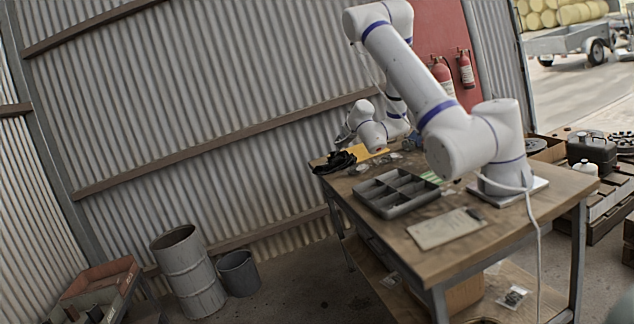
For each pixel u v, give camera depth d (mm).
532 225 893
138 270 2152
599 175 1872
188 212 2703
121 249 2614
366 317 1911
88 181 2456
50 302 1781
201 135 2632
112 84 2388
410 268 892
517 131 993
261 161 2780
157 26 2390
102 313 1618
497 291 1397
